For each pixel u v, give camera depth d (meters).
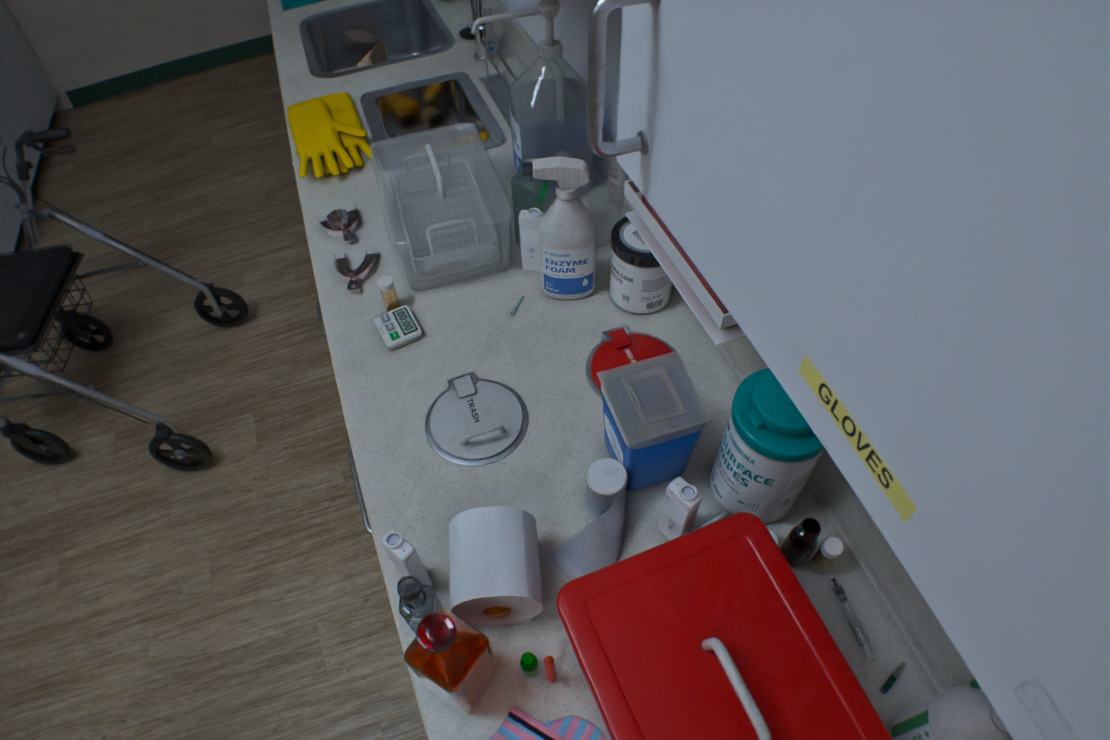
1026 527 0.220
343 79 1.667
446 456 0.988
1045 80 0.165
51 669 1.622
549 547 0.904
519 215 1.128
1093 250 0.168
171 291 2.484
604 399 0.898
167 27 3.336
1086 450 0.188
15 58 2.899
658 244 0.964
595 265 1.226
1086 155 0.161
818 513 0.925
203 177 2.930
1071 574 0.204
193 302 2.444
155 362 2.270
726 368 1.081
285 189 2.845
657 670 0.682
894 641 0.812
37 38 3.093
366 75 1.674
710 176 0.366
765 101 0.295
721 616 0.715
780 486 0.828
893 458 0.286
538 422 1.025
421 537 0.914
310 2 1.979
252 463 2.021
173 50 3.440
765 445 0.772
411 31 2.065
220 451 2.047
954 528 0.258
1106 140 0.154
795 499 0.895
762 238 0.336
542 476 0.969
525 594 0.768
